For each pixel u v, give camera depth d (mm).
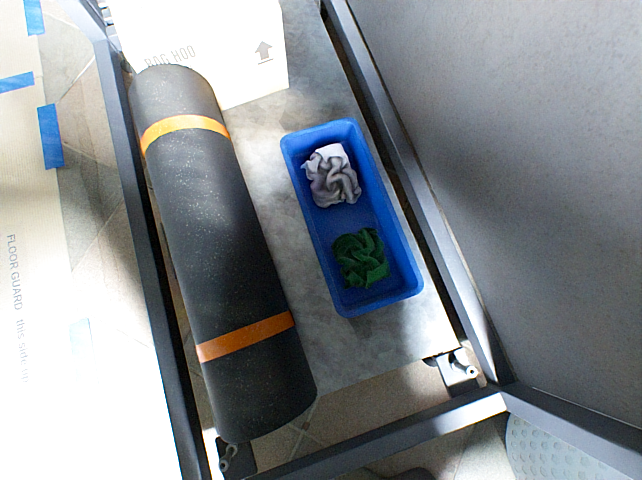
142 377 617
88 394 605
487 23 335
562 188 310
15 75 778
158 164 416
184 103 435
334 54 630
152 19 412
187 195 397
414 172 579
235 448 485
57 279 658
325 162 550
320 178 534
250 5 426
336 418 603
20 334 631
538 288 386
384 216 512
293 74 617
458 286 530
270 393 347
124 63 772
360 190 537
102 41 640
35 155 727
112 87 615
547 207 335
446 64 420
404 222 548
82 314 645
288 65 622
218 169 423
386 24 539
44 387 608
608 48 235
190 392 510
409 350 497
